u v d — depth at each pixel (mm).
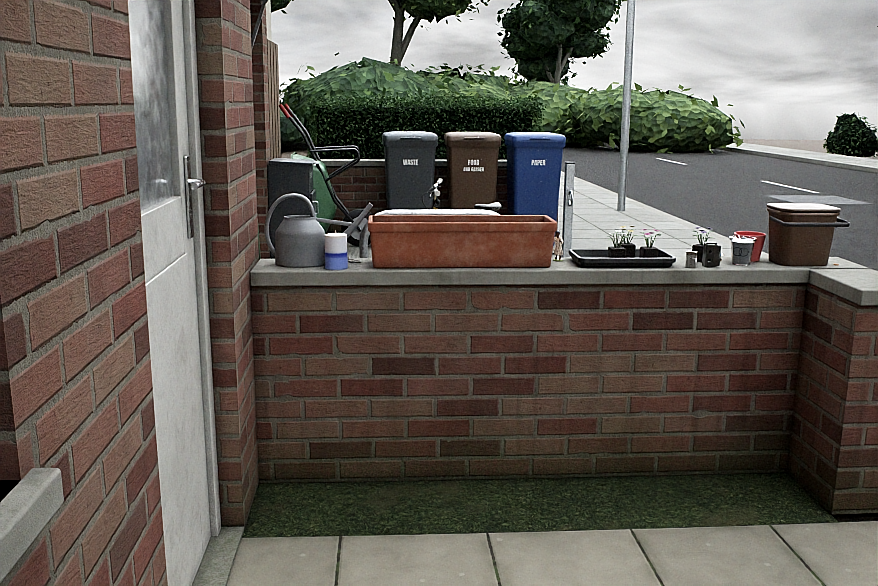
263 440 2972
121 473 1432
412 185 7612
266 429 2964
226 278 2503
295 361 2916
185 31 2289
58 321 1159
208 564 2452
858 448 2741
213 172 2434
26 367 1052
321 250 2915
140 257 1558
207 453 2555
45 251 1115
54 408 1141
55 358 1147
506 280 2881
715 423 3055
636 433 3046
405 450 3010
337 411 2964
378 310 2894
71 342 1207
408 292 2886
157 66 2187
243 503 2670
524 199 7700
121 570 1423
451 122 8462
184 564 2259
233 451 2621
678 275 2911
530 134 7561
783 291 2961
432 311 2905
